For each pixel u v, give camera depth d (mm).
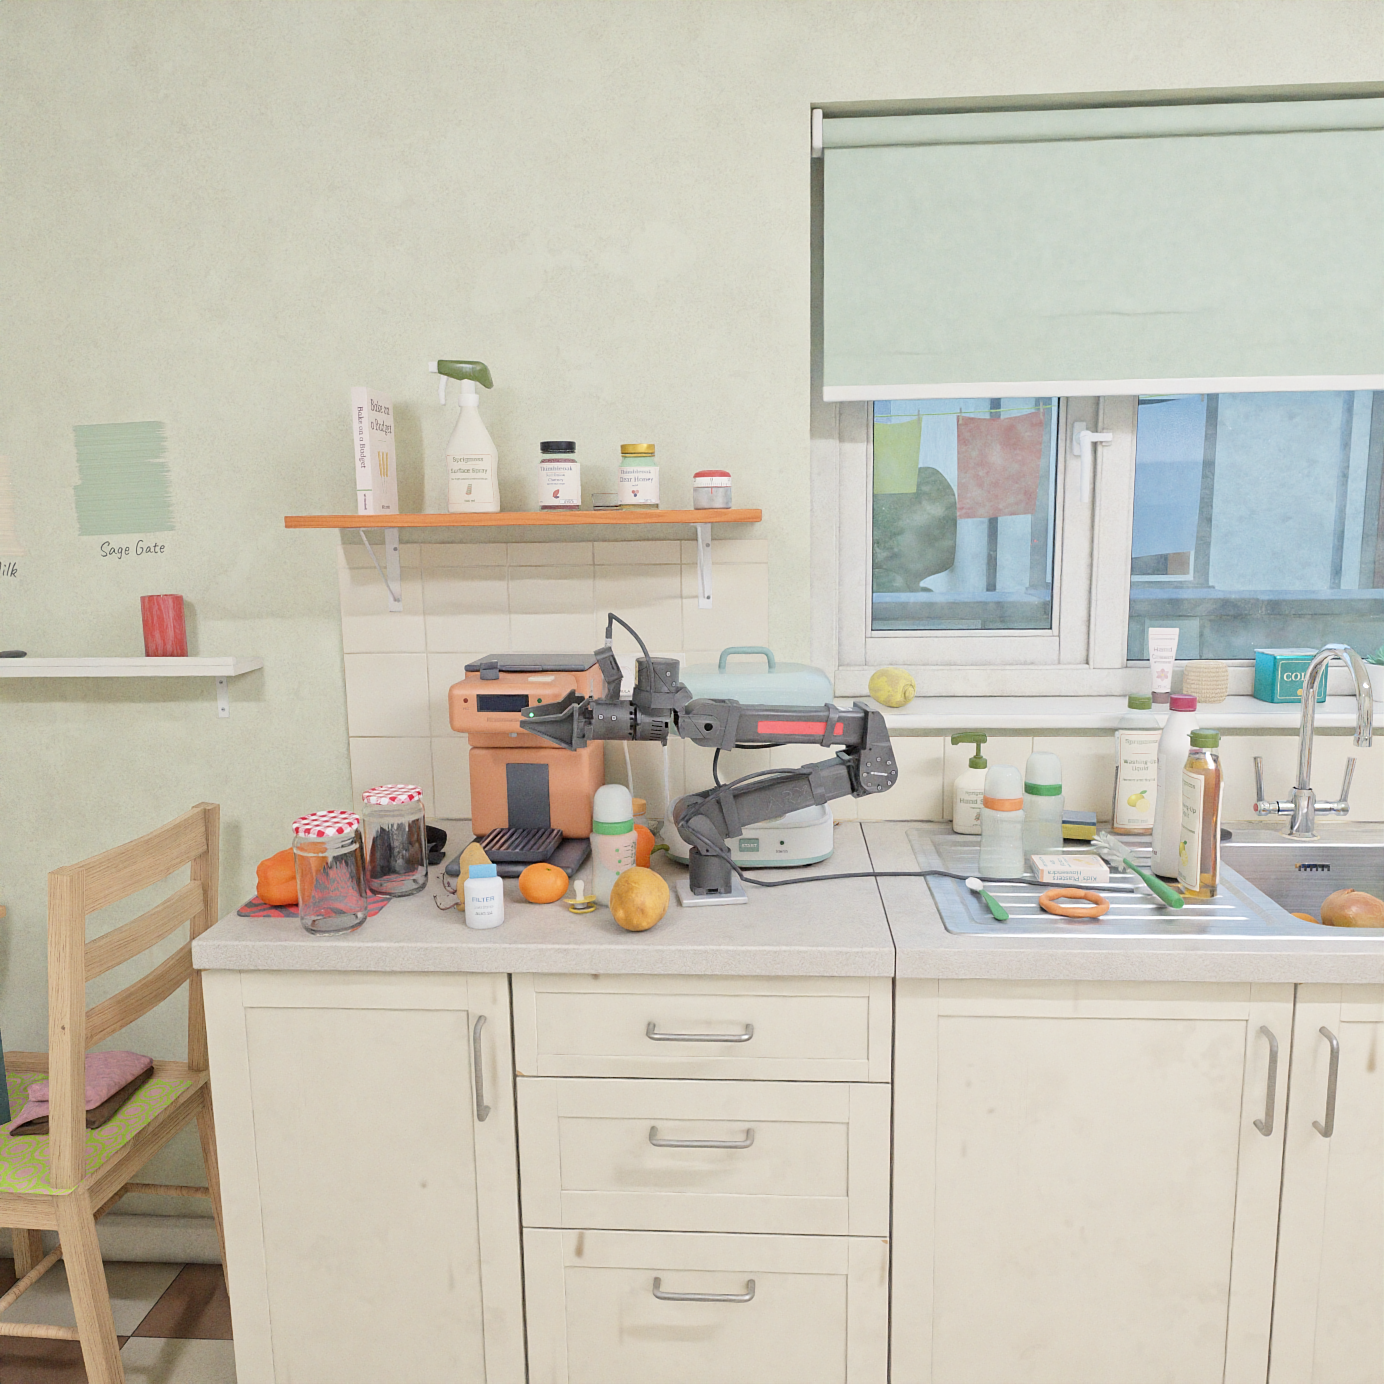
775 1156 1500
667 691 1551
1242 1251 1480
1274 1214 1469
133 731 2075
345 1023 1510
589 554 1963
